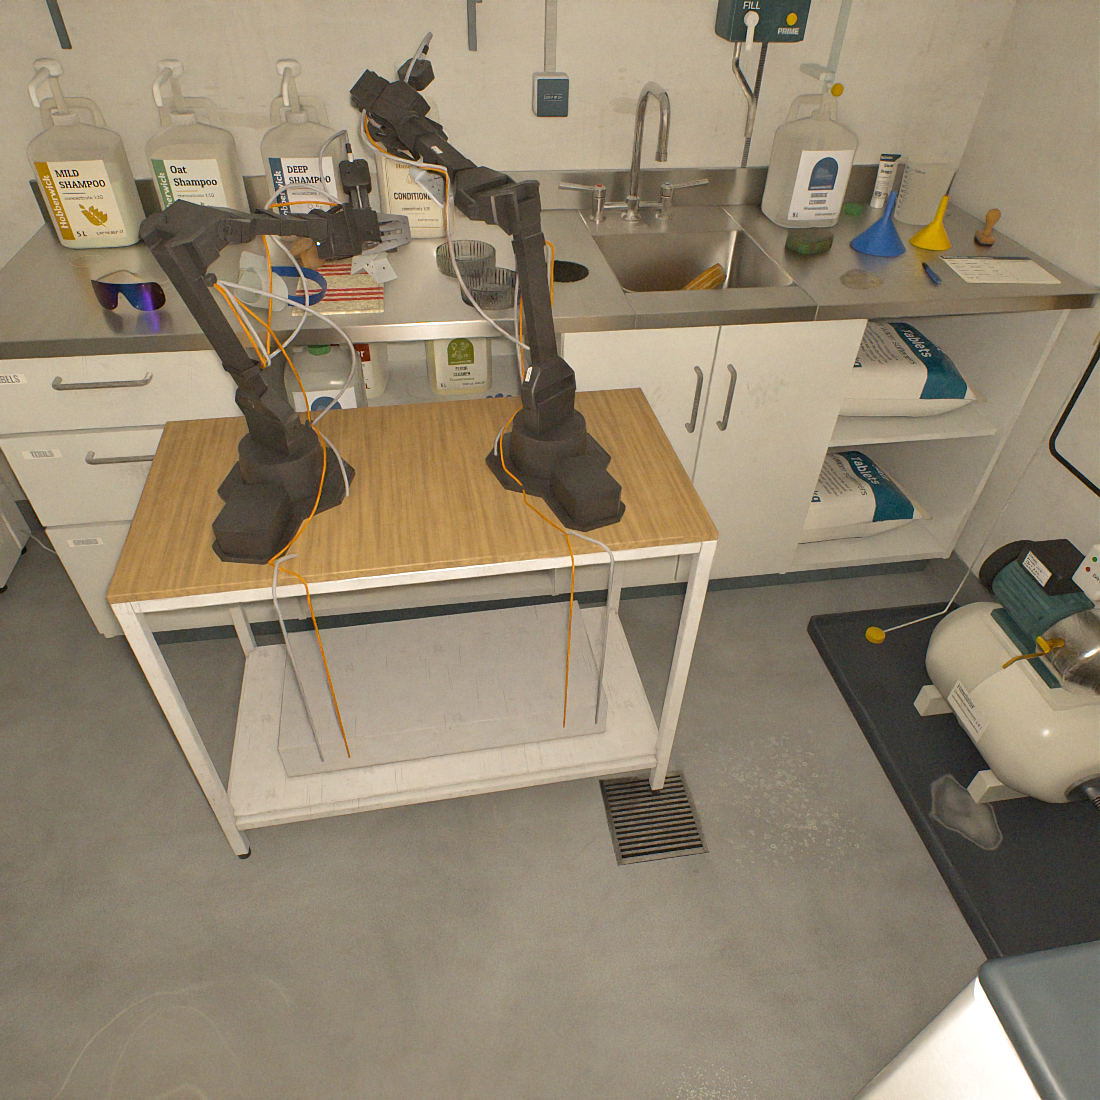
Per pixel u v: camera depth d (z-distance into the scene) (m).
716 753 1.816
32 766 1.742
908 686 1.968
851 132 1.969
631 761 1.636
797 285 1.642
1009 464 1.981
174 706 1.253
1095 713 1.519
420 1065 1.328
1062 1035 0.588
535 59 1.753
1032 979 0.618
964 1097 0.659
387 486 1.292
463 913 1.523
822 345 1.654
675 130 1.899
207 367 1.470
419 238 1.783
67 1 1.557
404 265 1.660
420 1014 1.387
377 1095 1.294
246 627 1.761
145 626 1.150
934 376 1.875
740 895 1.564
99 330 1.395
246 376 1.105
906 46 1.857
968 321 2.021
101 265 1.616
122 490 1.615
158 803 1.682
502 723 1.578
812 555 2.167
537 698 1.606
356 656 1.678
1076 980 0.618
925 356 1.917
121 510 1.647
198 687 1.920
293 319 1.450
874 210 2.023
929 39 1.855
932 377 1.874
